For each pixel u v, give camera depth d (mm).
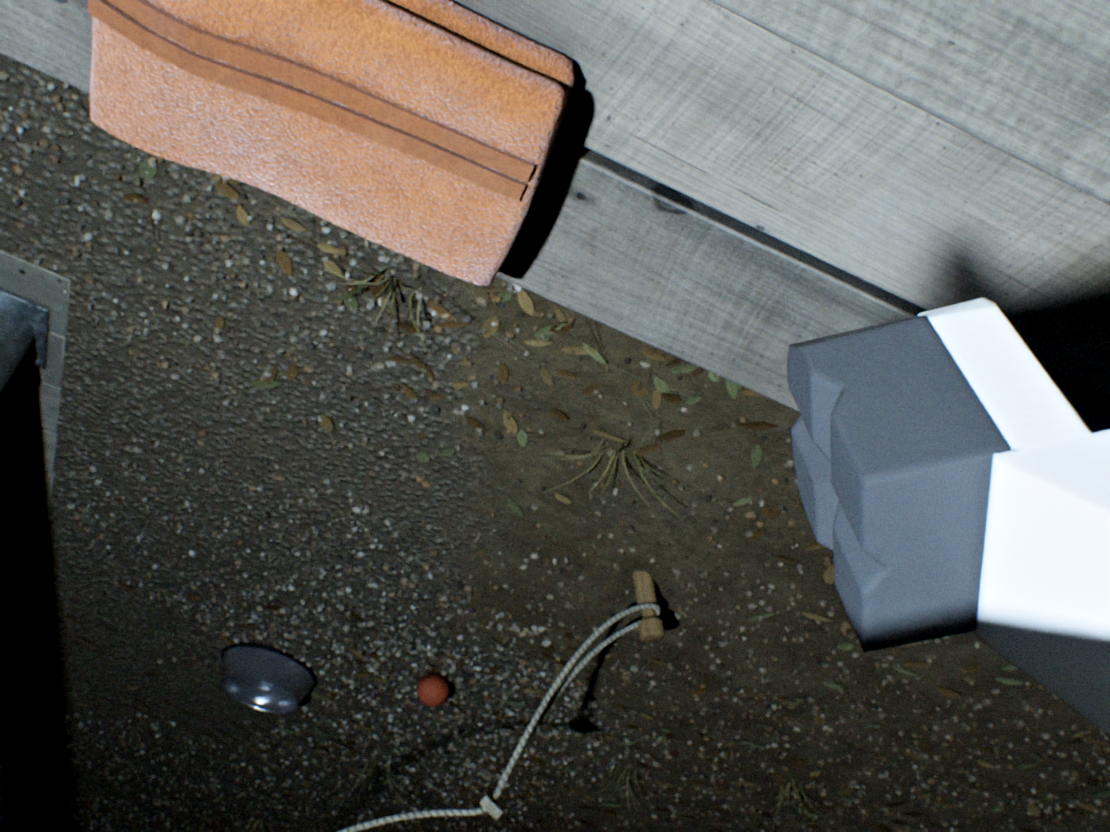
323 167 662
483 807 1552
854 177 660
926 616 83
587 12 614
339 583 2096
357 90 614
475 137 623
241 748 2863
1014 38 257
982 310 83
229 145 667
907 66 267
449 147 629
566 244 744
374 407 1665
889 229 683
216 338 1616
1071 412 74
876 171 654
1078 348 724
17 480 2051
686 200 707
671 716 2245
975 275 696
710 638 1981
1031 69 261
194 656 2495
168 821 3453
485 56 597
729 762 2356
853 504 77
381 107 618
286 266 1478
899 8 257
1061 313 706
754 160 665
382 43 591
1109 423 769
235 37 602
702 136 659
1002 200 652
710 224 708
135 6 599
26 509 2129
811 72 614
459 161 636
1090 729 1949
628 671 2140
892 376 80
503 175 639
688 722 2254
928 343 81
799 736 2196
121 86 650
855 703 2055
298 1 588
